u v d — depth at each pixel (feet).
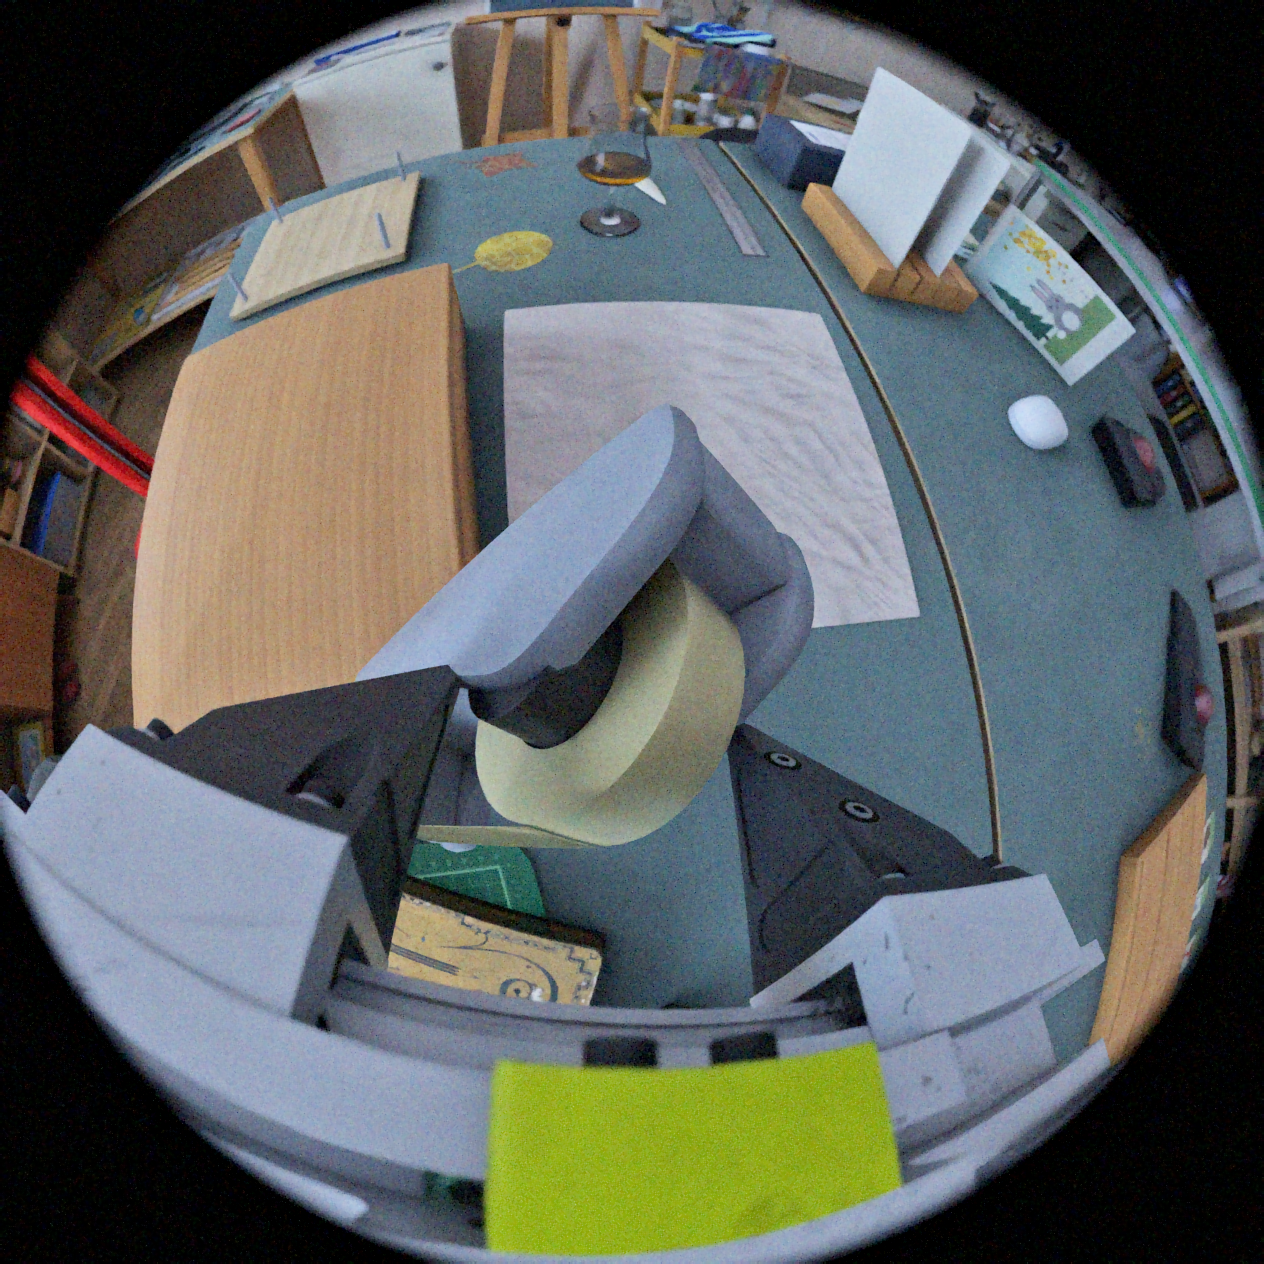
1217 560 3.873
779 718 0.998
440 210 1.239
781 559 0.362
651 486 0.271
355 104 2.260
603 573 0.273
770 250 1.293
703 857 0.932
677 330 1.168
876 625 1.057
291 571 0.728
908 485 1.143
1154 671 1.149
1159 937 0.853
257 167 2.099
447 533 0.763
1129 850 0.988
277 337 0.821
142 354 3.739
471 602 0.371
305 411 0.788
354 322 0.837
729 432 1.113
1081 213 1.752
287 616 0.714
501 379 1.100
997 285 1.319
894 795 0.986
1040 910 0.170
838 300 1.269
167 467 0.742
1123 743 1.076
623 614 0.340
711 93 2.716
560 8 1.571
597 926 0.888
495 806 0.335
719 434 1.110
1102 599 1.165
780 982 0.218
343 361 0.815
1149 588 1.220
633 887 0.910
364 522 0.755
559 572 0.289
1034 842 0.988
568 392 1.102
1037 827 0.997
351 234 1.140
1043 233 0.949
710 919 0.907
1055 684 1.081
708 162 1.407
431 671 0.325
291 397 0.792
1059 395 1.346
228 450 0.760
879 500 1.118
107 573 3.212
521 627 0.289
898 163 0.892
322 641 0.712
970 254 1.477
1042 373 1.357
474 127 3.777
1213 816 1.064
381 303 0.852
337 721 0.219
